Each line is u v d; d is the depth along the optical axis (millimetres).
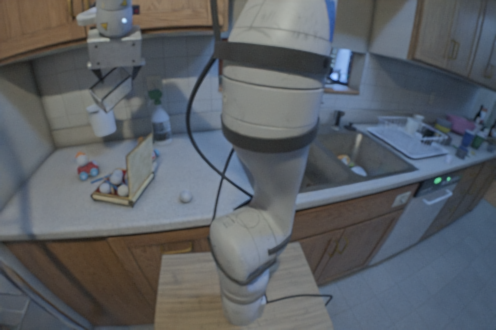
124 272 682
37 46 443
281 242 269
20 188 608
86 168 697
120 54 383
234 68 146
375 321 998
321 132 1118
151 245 616
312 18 123
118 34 338
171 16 528
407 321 955
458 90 1424
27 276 556
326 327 403
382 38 929
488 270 1109
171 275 518
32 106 703
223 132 190
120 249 585
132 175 540
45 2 390
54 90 769
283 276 529
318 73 139
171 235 601
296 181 213
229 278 275
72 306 758
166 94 945
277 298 475
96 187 653
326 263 993
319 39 129
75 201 583
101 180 689
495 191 2088
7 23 371
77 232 493
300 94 144
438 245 1437
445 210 1226
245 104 154
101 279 680
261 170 199
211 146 934
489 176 1322
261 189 256
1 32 375
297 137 163
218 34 158
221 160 833
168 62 869
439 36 754
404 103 1334
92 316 842
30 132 695
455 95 1447
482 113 1766
